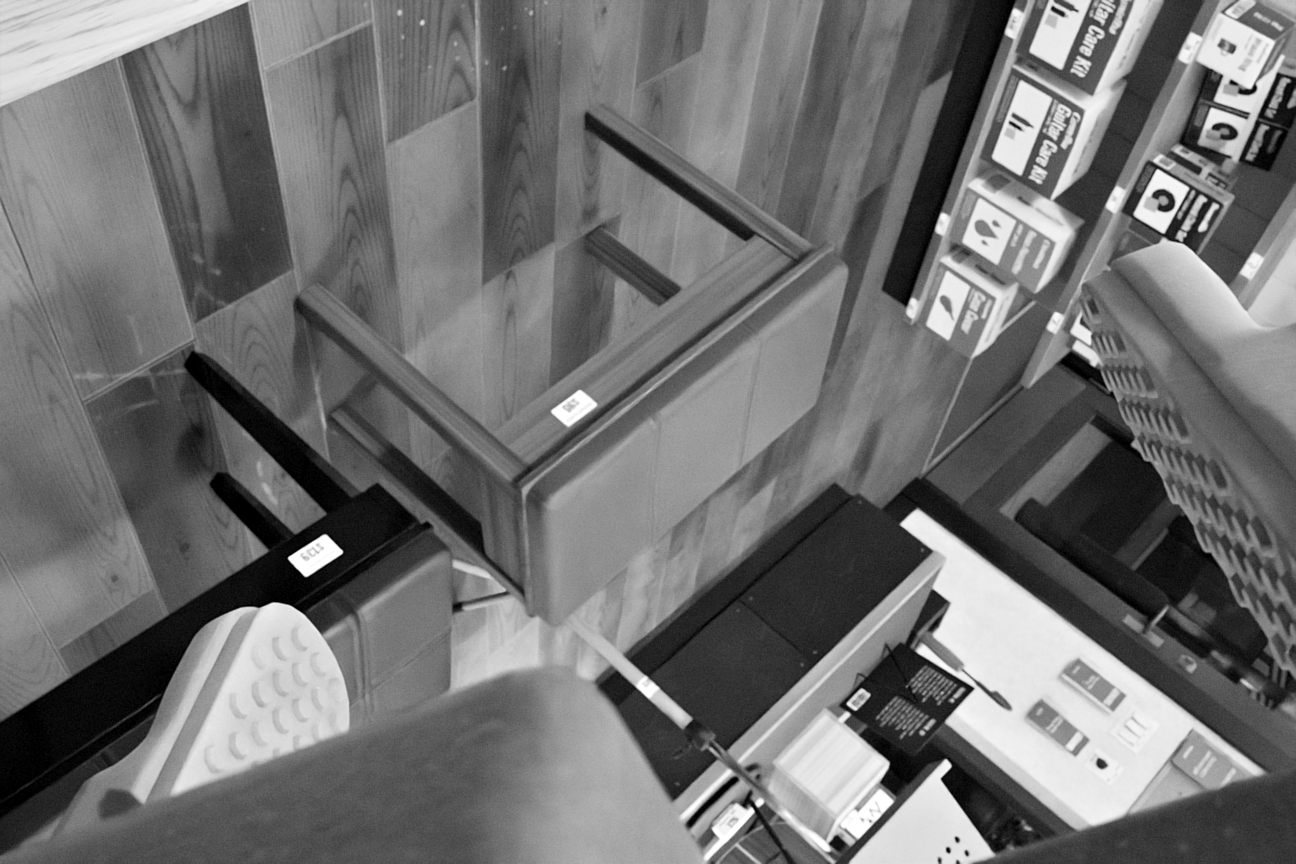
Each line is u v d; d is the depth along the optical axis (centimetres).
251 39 143.4
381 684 155.8
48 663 184.2
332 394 194.8
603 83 197.2
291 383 185.9
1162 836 5.6
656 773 359.3
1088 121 278.9
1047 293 348.0
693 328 174.7
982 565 495.8
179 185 148.5
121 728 130.2
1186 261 12.3
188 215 152.3
